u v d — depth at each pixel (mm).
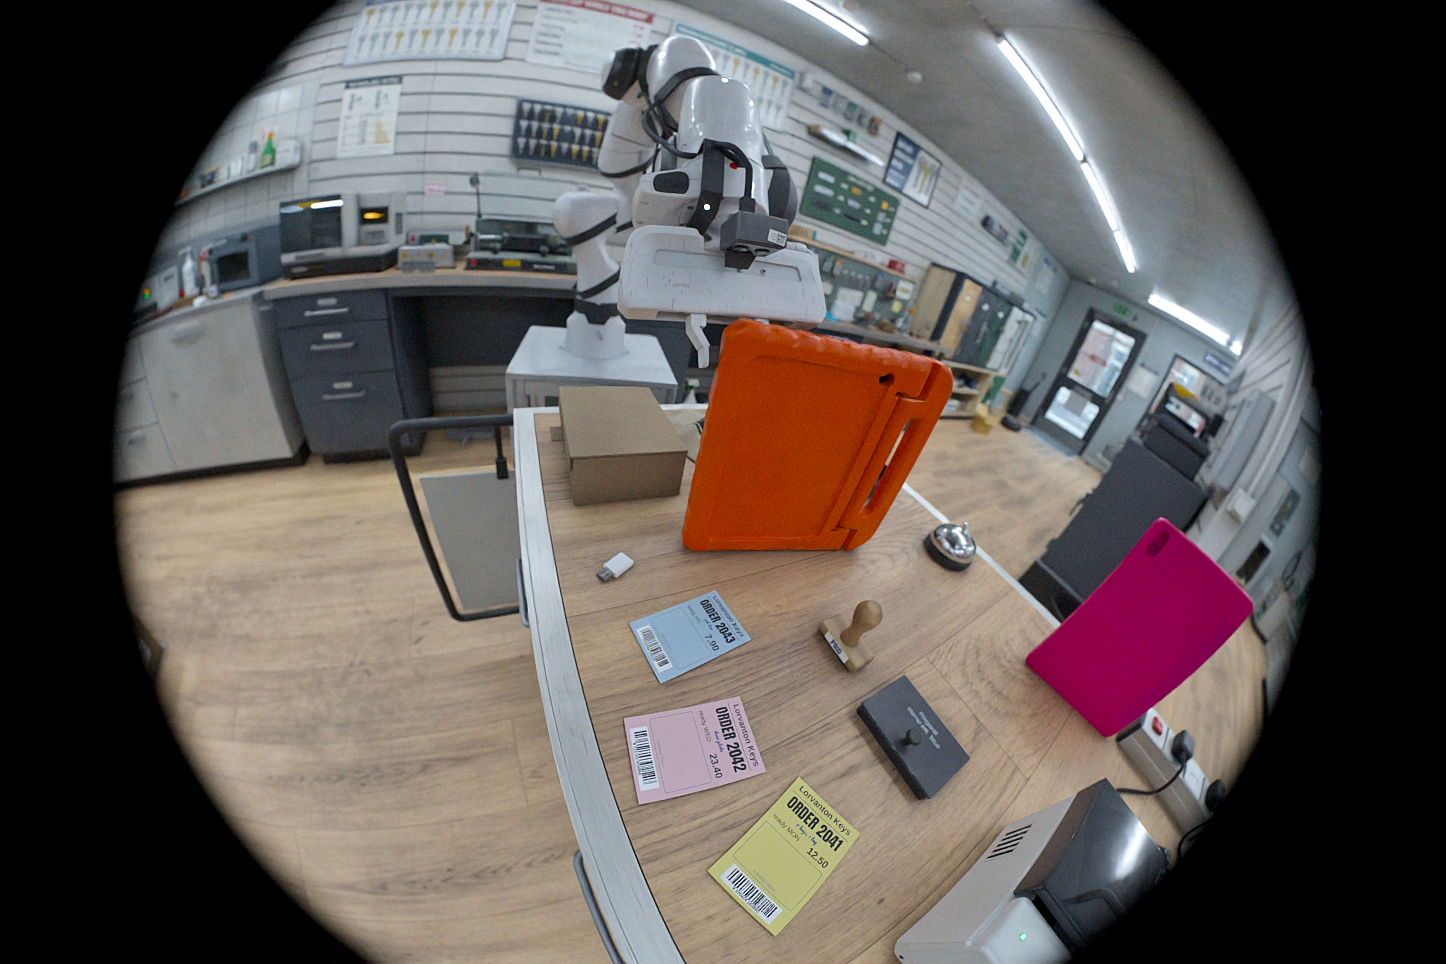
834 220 2372
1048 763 280
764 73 1609
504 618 1115
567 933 478
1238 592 182
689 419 736
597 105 1448
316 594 929
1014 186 2379
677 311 312
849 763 280
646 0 1155
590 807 218
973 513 2376
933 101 1639
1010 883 136
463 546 792
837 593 451
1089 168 1414
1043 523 2510
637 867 190
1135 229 1751
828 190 2209
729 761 267
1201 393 1582
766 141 423
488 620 1092
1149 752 249
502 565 877
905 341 2562
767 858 207
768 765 271
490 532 806
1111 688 302
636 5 1160
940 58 1166
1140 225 1640
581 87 1366
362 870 408
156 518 711
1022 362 4934
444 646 974
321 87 738
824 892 189
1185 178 811
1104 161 1250
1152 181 1075
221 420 958
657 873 189
